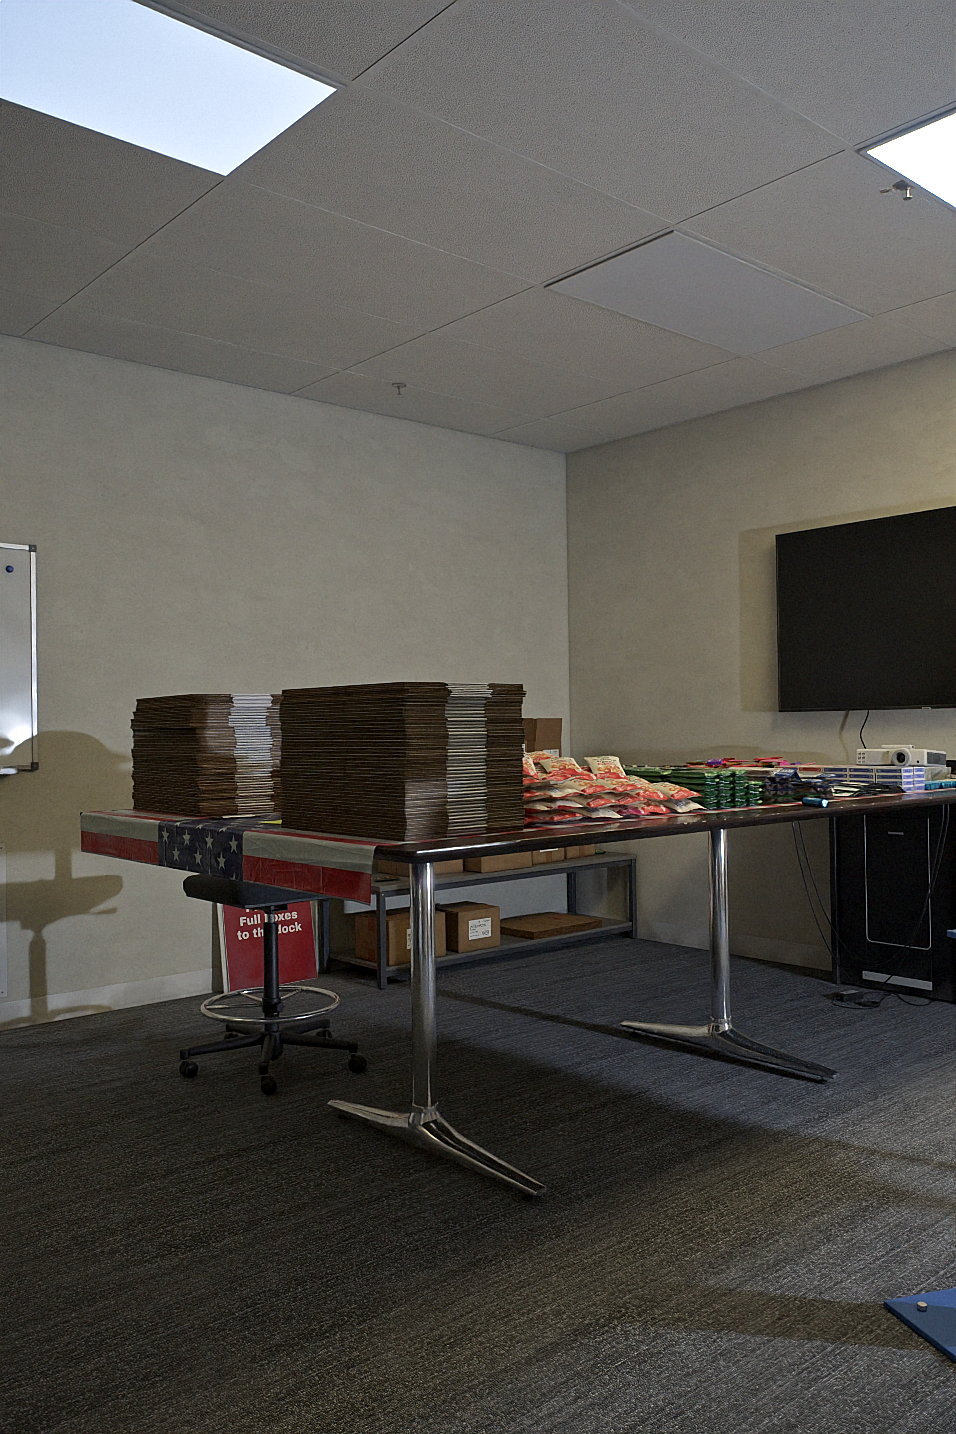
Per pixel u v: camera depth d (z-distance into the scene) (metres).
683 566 5.811
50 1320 2.182
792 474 5.322
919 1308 2.149
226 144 2.985
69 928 4.522
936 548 4.711
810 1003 4.571
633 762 6.070
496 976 5.152
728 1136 3.106
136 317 4.243
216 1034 4.232
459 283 3.963
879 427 4.988
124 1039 4.181
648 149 3.061
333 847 2.201
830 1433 1.800
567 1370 1.987
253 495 5.110
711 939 3.845
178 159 3.059
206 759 2.917
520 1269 2.360
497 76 2.708
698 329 4.430
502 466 6.124
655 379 5.093
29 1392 1.944
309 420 5.315
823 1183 2.779
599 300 4.114
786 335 4.513
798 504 5.298
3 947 4.348
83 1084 3.651
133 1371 2.004
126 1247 2.488
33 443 4.464
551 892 6.308
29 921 4.419
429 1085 2.979
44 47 2.552
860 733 5.010
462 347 4.629
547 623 6.327
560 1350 2.051
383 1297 2.252
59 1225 2.604
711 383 5.165
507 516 6.141
